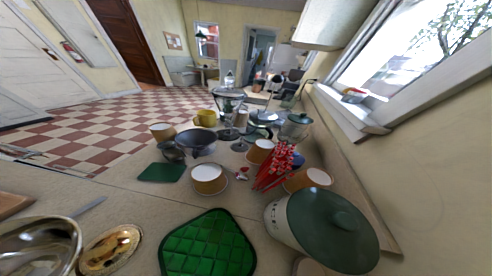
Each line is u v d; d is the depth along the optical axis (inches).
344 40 26.42
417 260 6.65
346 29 25.02
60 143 51.59
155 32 106.39
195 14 121.55
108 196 10.43
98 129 62.15
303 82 61.43
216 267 7.50
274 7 105.13
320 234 5.49
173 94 119.87
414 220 7.34
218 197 11.49
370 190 10.41
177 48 131.77
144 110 85.07
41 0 55.31
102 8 89.78
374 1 21.55
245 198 11.72
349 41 26.39
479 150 6.21
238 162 15.51
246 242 8.73
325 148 18.16
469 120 6.90
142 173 12.30
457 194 6.30
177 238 8.41
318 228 5.67
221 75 126.05
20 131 54.57
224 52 144.53
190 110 94.02
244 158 16.25
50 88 68.73
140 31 97.45
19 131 54.49
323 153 18.13
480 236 5.33
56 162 44.06
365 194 10.32
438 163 7.35
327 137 18.85
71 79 74.16
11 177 10.76
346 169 12.89
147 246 8.17
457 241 5.78
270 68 125.01
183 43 137.01
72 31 65.92
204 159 15.25
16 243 4.75
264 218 9.91
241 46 136.11
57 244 5.49
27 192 9.95
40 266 5.12
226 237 8.78
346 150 14.90
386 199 9.08
